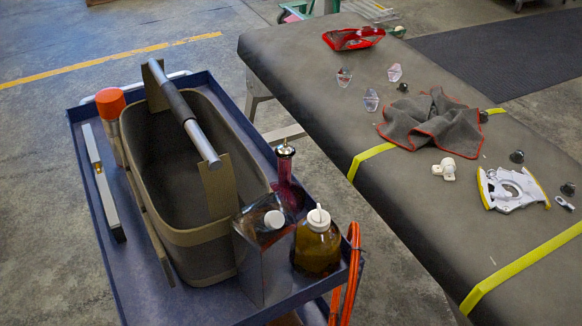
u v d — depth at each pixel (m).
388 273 1.520
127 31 3.037
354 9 3.030
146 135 0.965
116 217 0.826
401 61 1.152
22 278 1.459
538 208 0.743
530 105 2.380
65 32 3.049
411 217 0.747
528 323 0.581
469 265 0.662
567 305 0.597
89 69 2.612
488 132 0.920
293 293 0.766
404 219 0.763
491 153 0.865
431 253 0.715
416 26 3.165
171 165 1.007
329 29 1.296
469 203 0.757
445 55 2.798
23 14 3.365
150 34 2.992
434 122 0.866
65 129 2.137
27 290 1.423
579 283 0.625
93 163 0.949
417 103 0.951
